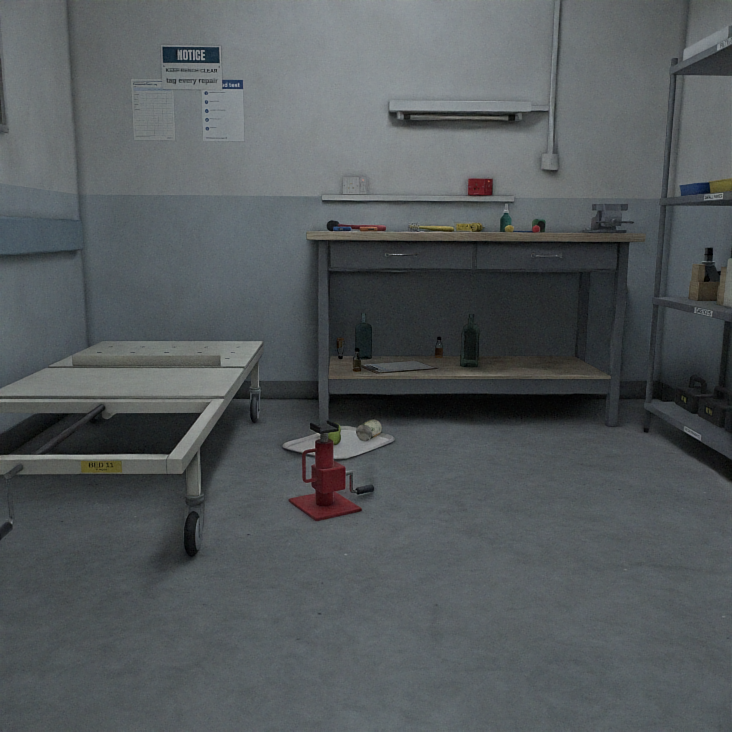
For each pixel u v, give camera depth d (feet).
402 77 12.079
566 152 12.369
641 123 12.320
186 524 6.536
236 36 11.892
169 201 12.326
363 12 11.882
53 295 11.196
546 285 12.763
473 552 6.800
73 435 10.595
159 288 12.581
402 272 12.651
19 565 6.482
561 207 12.531
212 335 12.752
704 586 6.171
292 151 12.239
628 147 12.384
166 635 5.376
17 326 9.961
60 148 11.469
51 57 11.113
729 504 8.045
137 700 4.630
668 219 12.620
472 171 12.381
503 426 11.227
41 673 4.906
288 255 12.543
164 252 12.474
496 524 7.456
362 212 12.450
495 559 6.658
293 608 5.771
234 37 11.894
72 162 11.977
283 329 12.769
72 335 11.983
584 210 12.551
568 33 12.030
